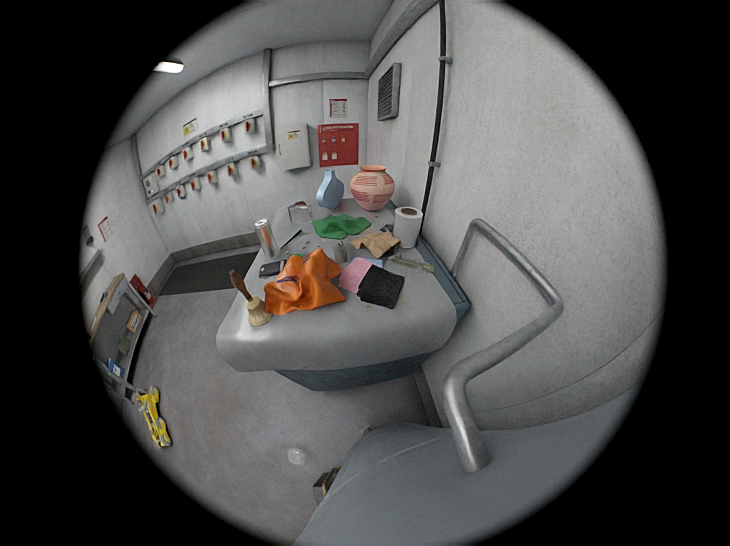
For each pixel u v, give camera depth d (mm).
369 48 864
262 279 478
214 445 407
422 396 954
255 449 539
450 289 482
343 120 1516
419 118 601
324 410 892
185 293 1461
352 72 1060
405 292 468
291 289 407
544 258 245
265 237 487
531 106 147
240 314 374
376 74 943
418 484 66
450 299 447
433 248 736
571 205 159
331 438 740
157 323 980
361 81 1196
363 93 1313
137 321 667
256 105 1075
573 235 168
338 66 1004
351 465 205
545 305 243
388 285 464
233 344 317
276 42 485
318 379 667
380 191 738
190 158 1065
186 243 1835
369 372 707
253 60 604
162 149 713
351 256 581
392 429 410
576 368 133
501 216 352
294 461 555
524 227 288
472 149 384
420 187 760
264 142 1435
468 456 67
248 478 313
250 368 368
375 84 1038
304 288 402
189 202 1473
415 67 450
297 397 936
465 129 378
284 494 308
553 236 215
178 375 703
